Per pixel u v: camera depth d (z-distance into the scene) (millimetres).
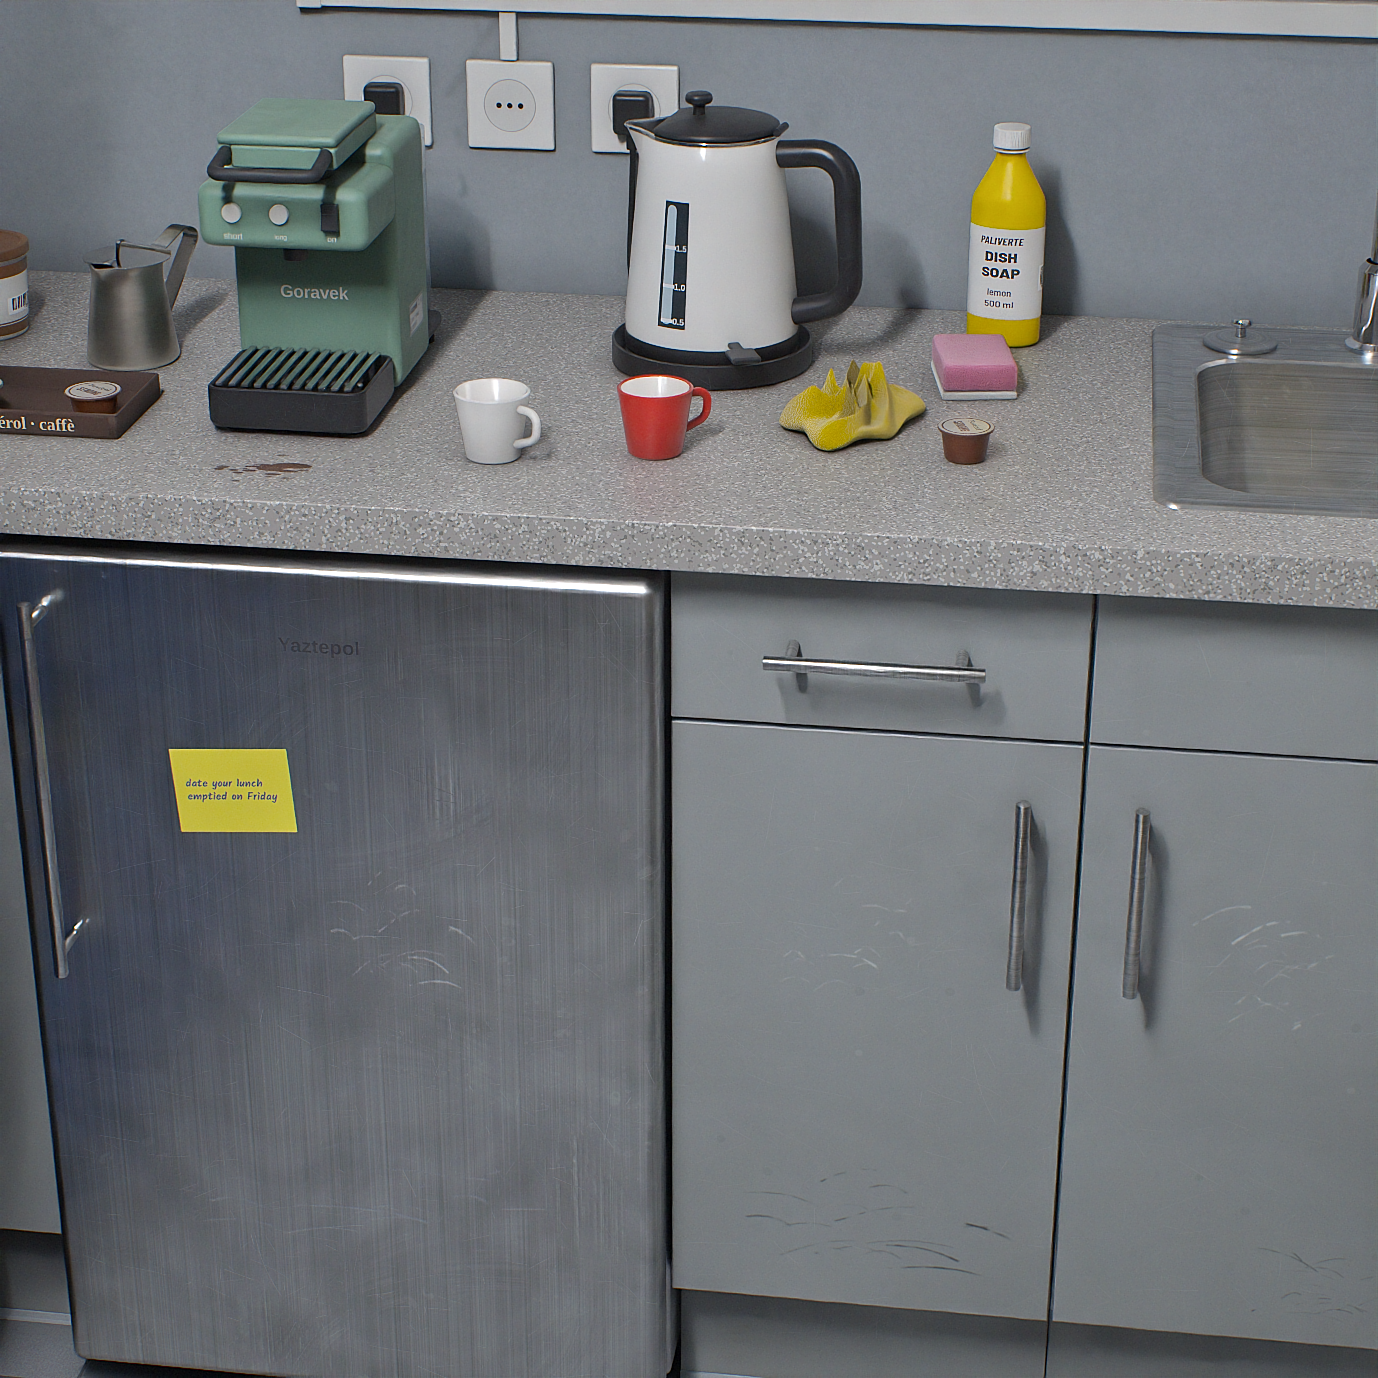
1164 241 2686
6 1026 2537
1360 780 2256
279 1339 2587
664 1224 2514
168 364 2566
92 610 2309
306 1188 2514
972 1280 2502
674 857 2371
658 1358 2542
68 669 2334
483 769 2318
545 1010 2403
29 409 2438
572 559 2230
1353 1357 2556
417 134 2471
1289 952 2327
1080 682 2256
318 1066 2459
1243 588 2162
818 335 2651
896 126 2678
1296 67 2603
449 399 2478
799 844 2350
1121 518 2218
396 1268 2535
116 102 2776
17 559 2301
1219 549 2158
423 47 2711
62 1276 2726
